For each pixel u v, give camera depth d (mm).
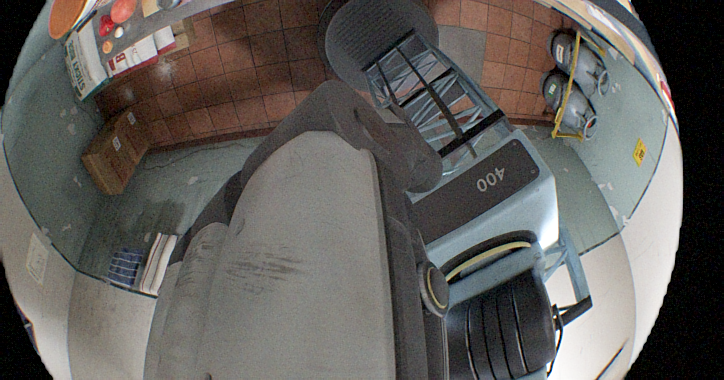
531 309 172
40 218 606
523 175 205
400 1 899
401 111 83
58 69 634
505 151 232
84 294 815
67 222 926
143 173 1541
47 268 582
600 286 648
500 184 223
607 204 971
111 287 895
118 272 872
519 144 221
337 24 989
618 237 777
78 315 691
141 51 862
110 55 442
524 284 204
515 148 223
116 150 1300
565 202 1064
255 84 1488
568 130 1415
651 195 425
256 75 1445
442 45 1313
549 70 1306
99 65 852
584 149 1235
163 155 1660
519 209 208
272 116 1669
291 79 1486
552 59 1229
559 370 469
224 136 1716
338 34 1025
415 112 807
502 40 1223
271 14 1169
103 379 455
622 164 779
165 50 1036
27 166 460
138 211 1279
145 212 1269
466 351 200
